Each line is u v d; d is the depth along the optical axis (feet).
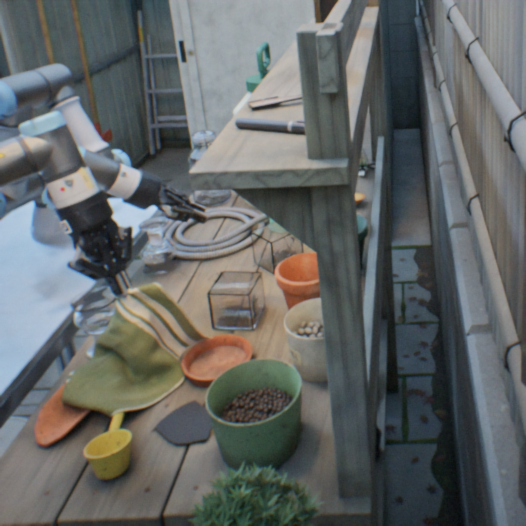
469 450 4.514
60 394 3.251
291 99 2.859
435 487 5.972
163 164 14.231
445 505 5.781
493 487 2.757
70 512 2.692
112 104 13.024
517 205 2.664
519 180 2.620
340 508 2.658
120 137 13.328
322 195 2.269
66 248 4.712
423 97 12.156
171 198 4.351
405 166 13.544
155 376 3.421
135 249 4.885
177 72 14.711
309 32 2.087
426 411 6.888
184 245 4.838
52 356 3.744
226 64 9.562
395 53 15.313
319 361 3.320
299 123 2.474
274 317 3.945
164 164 14.229
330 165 2.163
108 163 4.097
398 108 15.749
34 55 10.338
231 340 3.671
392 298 6.775
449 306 6.250
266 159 2.241
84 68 11.495
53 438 3.044
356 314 2.424
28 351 3.583
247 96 5.290
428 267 9.651
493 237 3.407
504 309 2.941
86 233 3.226
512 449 2.910
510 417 3.093
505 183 2.949
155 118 14.545
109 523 2.662
